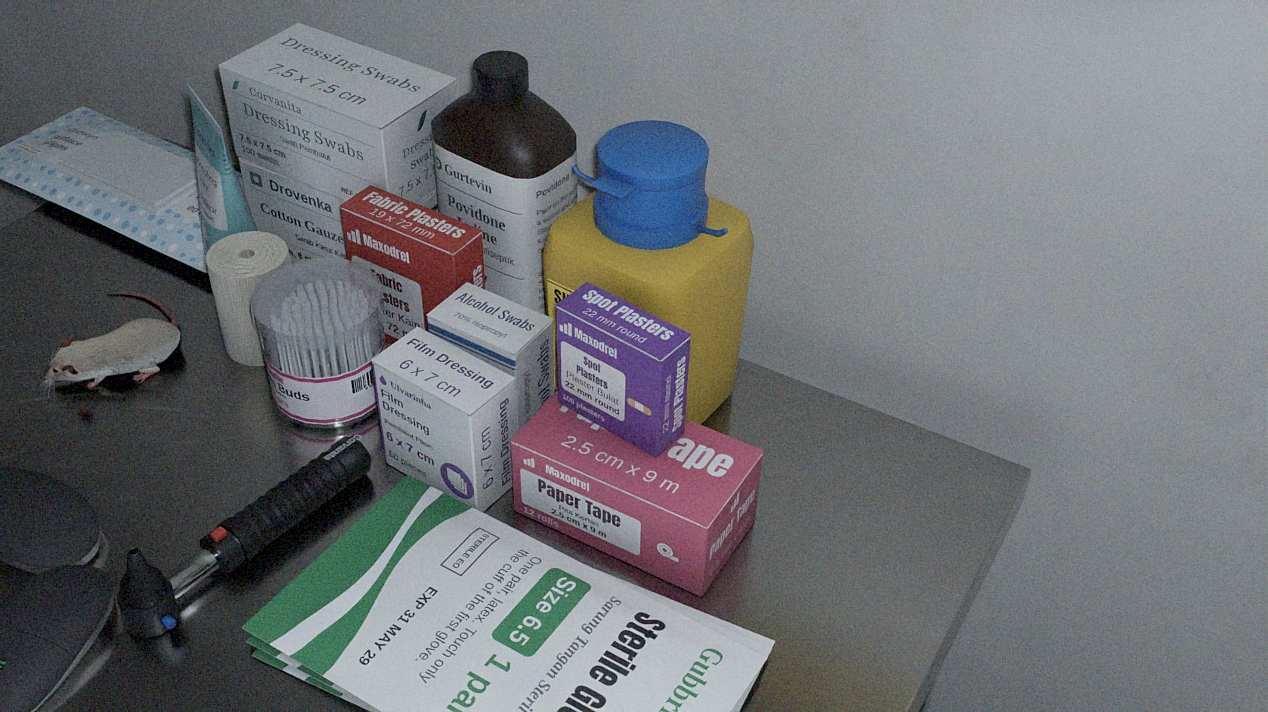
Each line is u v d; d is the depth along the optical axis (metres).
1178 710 0.972
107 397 0.881
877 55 0.800
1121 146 0.754
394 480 0.828
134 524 0.796
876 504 0.822
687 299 0.769
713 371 0.845
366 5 0.995
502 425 0.786
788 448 0.859
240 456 0.841
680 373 0.741
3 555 0.756
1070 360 0.851
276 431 0.860
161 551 0.780
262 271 0.866
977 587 0.809
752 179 0.900
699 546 0.737
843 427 0.875
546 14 0.912
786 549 0.792
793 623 0.750
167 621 0.724
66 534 0.766
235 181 0.887
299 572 0.770
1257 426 0.809
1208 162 0.734
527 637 0.722
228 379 0.897
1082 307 0.825
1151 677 0.967
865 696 0.714
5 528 0.762
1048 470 0.910
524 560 0.764
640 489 0.744
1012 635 1.016
